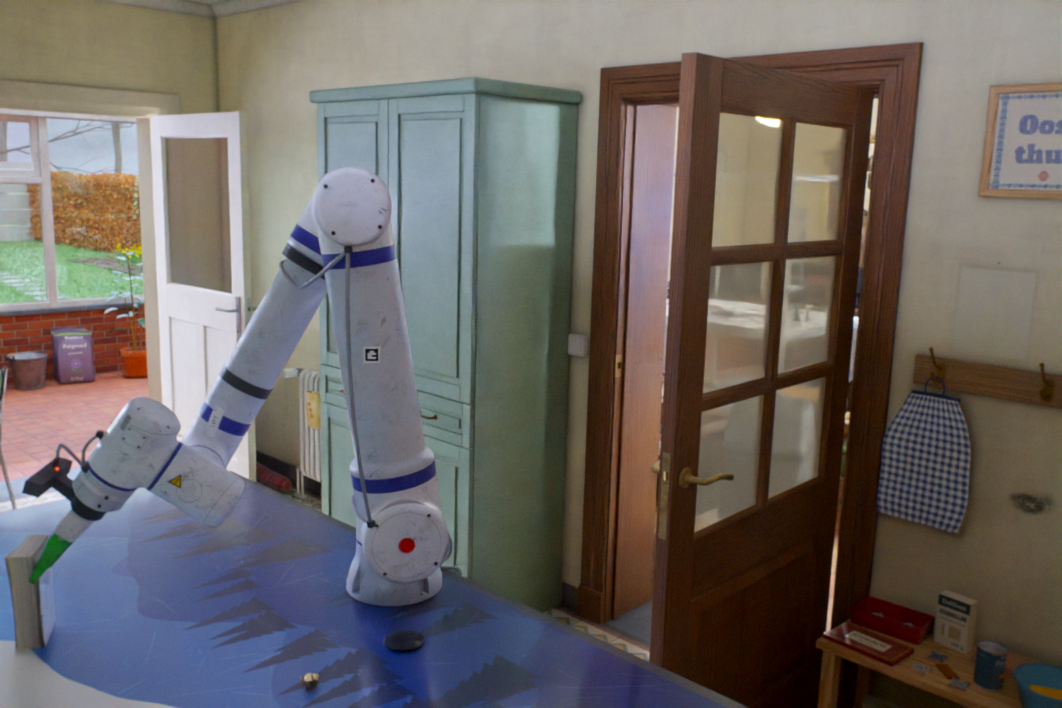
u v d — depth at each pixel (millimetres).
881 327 2850
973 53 2600
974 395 2697
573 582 3924
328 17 4716
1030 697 2369
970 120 2625
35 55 4865
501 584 3701
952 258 2699
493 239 3403
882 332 2849
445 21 4107
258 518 2364
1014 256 2582
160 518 2344
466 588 1995
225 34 5447
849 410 2961
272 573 2042
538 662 1698
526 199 3492
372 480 1697
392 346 1671
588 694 1597
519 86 3351
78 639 1732
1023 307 2580
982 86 2593
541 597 3885
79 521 1643
